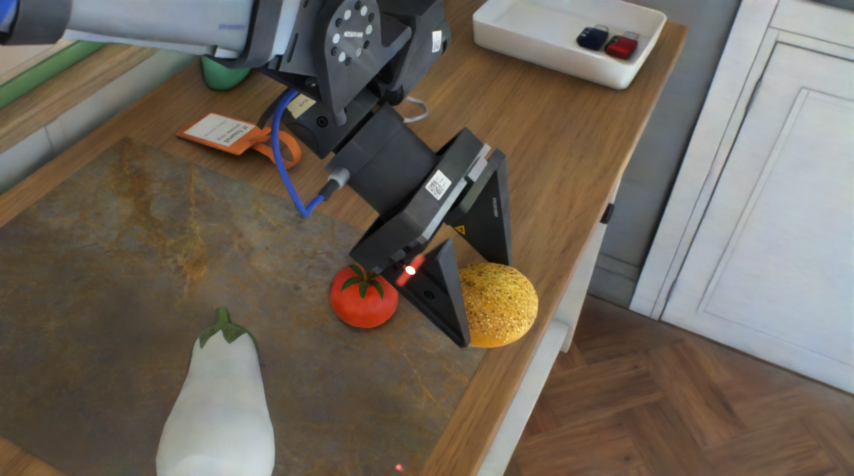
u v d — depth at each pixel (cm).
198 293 64.9
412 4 49.0
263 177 77.0
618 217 152.3
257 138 78.1
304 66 41.0
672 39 102.2
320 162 79.2
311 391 58.2
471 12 105.0
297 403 57.4
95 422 55.4
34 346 60.1
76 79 81.1
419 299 51.4
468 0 107.6
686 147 135.6
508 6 105.6
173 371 59.0
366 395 58.2
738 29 117.0
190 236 69.9
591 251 134.6
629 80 91.3
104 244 68.6
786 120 122.0
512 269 55.1
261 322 62.9
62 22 28.4
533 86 91.9
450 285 47.7
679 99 130.6
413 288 51.3
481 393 59.2
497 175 51.6
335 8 39.6
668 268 152.0
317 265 68.0
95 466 52.9
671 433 142.0
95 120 85.2
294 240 70.2
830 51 112.8
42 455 53.3
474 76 93.0
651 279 155.8
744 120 125.6
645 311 162.0
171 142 80.5
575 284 141.4
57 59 80.7
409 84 50.3
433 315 52.3
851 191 124.5
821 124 120.0
